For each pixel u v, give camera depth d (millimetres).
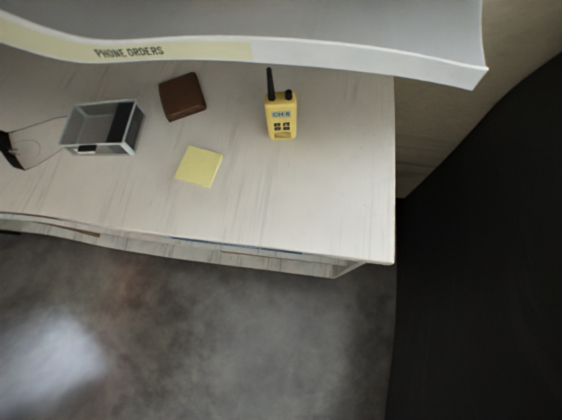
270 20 294
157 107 649
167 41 293
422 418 851
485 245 688
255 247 549
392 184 572
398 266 1351
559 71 545
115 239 1366
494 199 669
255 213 560
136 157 608
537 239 515
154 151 611
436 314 905
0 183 599
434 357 849
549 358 500
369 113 627
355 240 537
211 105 645
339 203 562
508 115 627
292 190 573
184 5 311
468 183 814
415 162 1053
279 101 506
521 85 603
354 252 530
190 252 1337
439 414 767
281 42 284
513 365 551
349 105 635
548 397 513
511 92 625
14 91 683
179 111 622
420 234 1141
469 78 282
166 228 555
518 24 509
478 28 287
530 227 532
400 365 1121
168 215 564
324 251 532
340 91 648
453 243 869
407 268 1235
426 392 846
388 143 602
